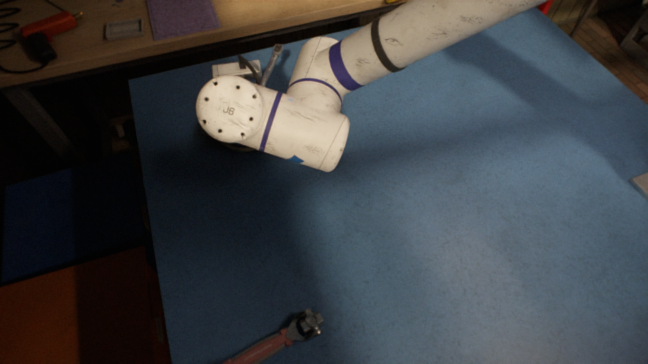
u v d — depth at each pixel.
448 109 1.053
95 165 1.293
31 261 1.107
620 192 0.915
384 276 0.794
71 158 1.395
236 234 0.840
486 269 0.806
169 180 0.914
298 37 2.026
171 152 0.959
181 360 0.702
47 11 1.217
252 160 0.950
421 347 0.721
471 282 0.790
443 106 1.059
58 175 1.269
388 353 0.714
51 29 1.129
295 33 2.000
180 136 0.987
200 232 0.842
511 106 1.063
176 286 0.776
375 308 0.758
